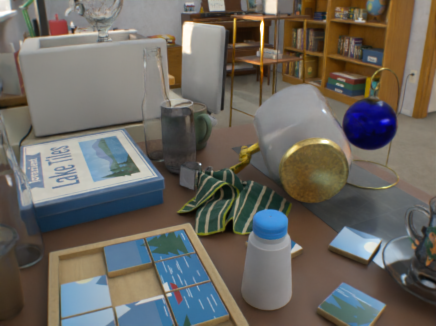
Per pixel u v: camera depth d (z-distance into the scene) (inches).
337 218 23.59
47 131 36.05
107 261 19.29
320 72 174.09
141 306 16.45
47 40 44.01
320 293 17.78
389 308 16.71
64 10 157.88
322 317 16.42
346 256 20.12
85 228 23.02
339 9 142.42
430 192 82.60
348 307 16.42
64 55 34.07
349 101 145.98
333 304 16.63
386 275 18.74
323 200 23.48
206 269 18.77
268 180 28.57
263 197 25.01
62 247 21.26
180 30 182.64
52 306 16.38
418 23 122.52
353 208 24.63
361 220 23.32
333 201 25.50
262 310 16.90
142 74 37.84
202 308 16.34
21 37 111.69
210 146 34.89
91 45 34.89
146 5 171.44
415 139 112.48
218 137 36.98
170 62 169.23
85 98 36.40
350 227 22.66
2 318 16.05
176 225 23.27
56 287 17.50
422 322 15.85
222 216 21.98
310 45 165.42
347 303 16.65
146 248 20.28
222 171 27.40
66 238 22.06
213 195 25.47
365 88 137.58
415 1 121.62
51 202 22.09
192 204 25.44
